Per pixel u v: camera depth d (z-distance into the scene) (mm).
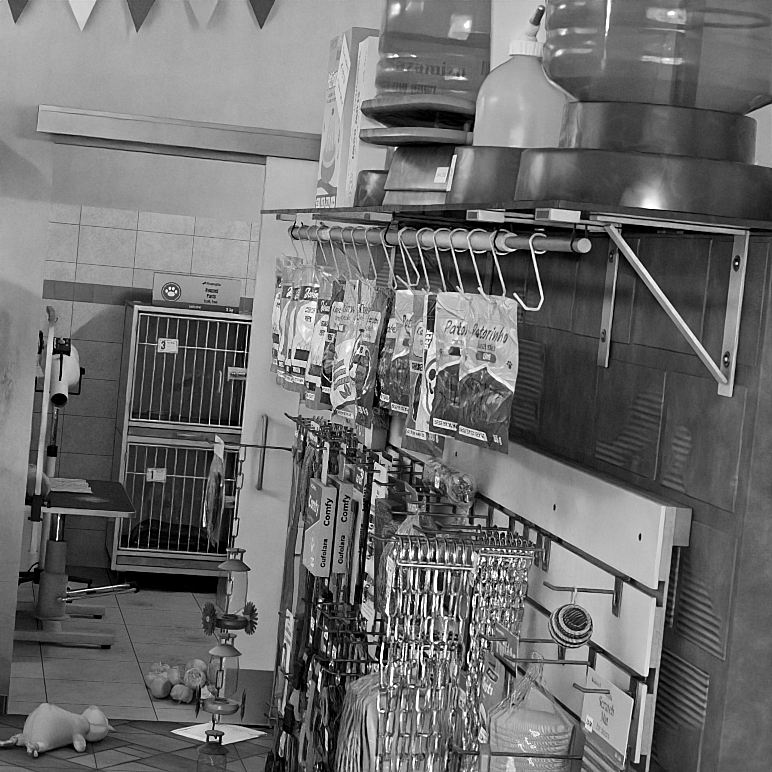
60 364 9398
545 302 2923
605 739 2270
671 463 2345
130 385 9934
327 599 3843
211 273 10607
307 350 3657
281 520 7371
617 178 2087
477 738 2692
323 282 3592
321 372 3454
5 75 7094
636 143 2122
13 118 7111
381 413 3065
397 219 3198
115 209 10482
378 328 3034
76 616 9228
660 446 2395
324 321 3548
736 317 2168
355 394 3288
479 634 2540
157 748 6992
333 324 3447
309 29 7289
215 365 10622
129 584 8982
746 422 2135
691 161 2078
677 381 2347
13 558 7240
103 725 6986
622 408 2539
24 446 7214
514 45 2544
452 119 2801
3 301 7157
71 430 10532
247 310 10661
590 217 2152
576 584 2532
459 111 2710
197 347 10595
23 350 7185
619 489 2396
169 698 7767
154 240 10535
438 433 2573
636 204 2080
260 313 7292
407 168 2882
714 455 2212
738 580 2125
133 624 9167
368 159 3464
